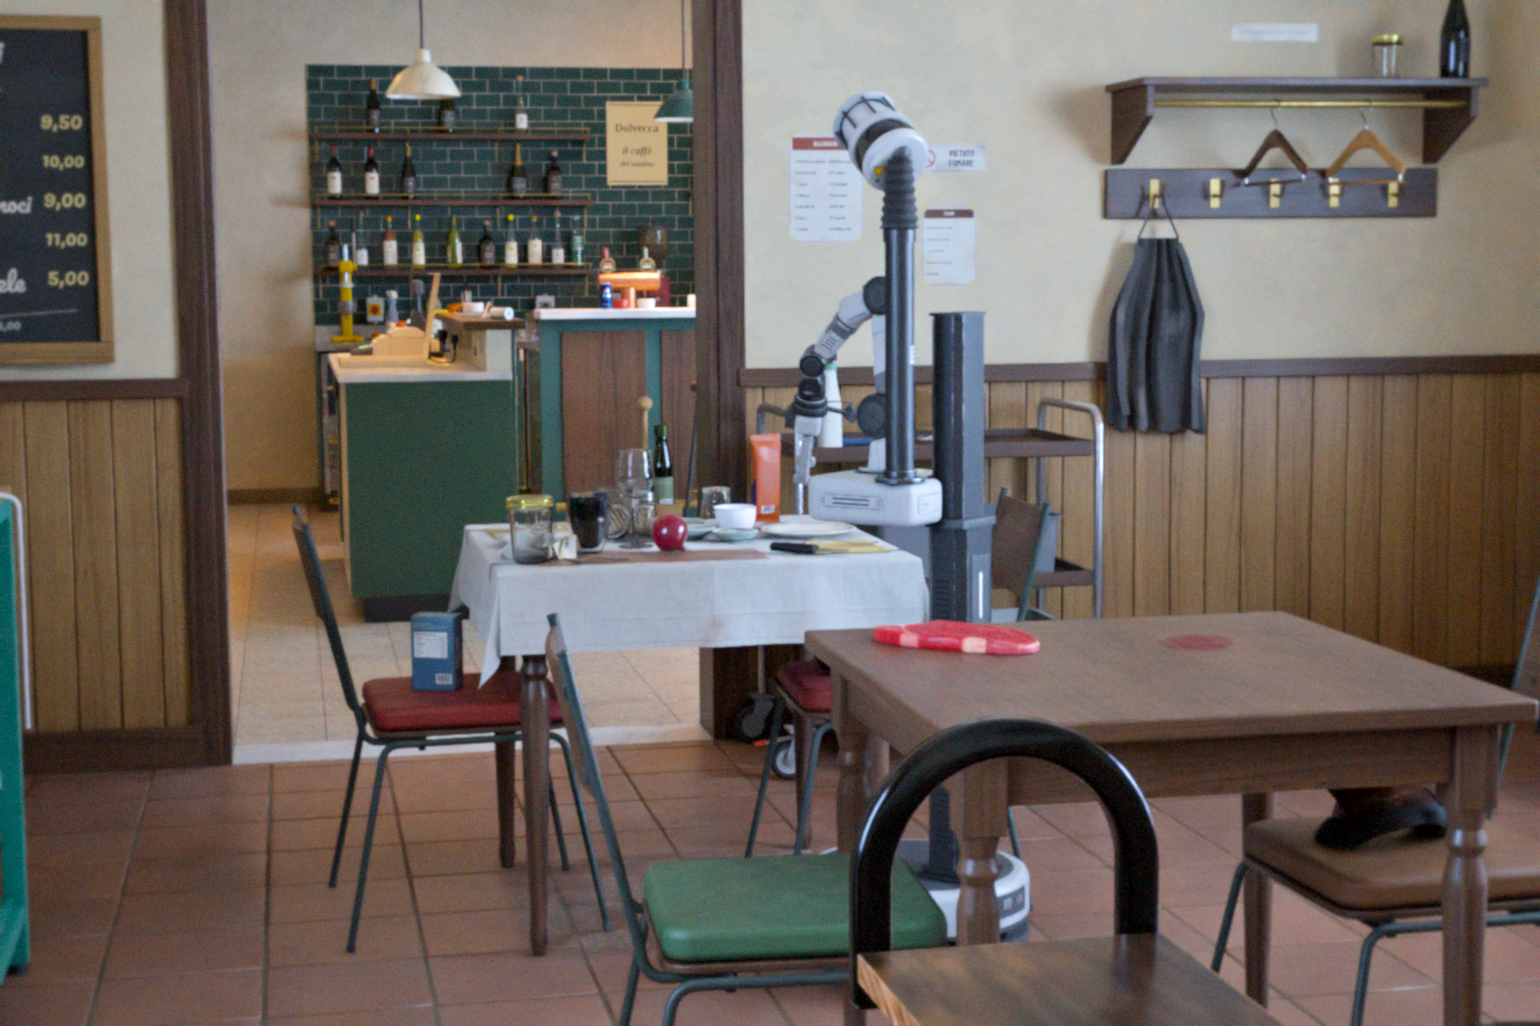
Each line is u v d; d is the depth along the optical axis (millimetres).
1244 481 6767
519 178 12962
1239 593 6804
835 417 5992
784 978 3050
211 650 6209
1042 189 6556
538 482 11158
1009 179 6533
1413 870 3324
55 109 5991
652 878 3317
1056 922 4709
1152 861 1056
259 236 12856
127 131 6046
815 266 6447
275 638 8343
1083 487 6669
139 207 6070
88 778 6113
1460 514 6914
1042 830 5459
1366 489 6847
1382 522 6867
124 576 6157
